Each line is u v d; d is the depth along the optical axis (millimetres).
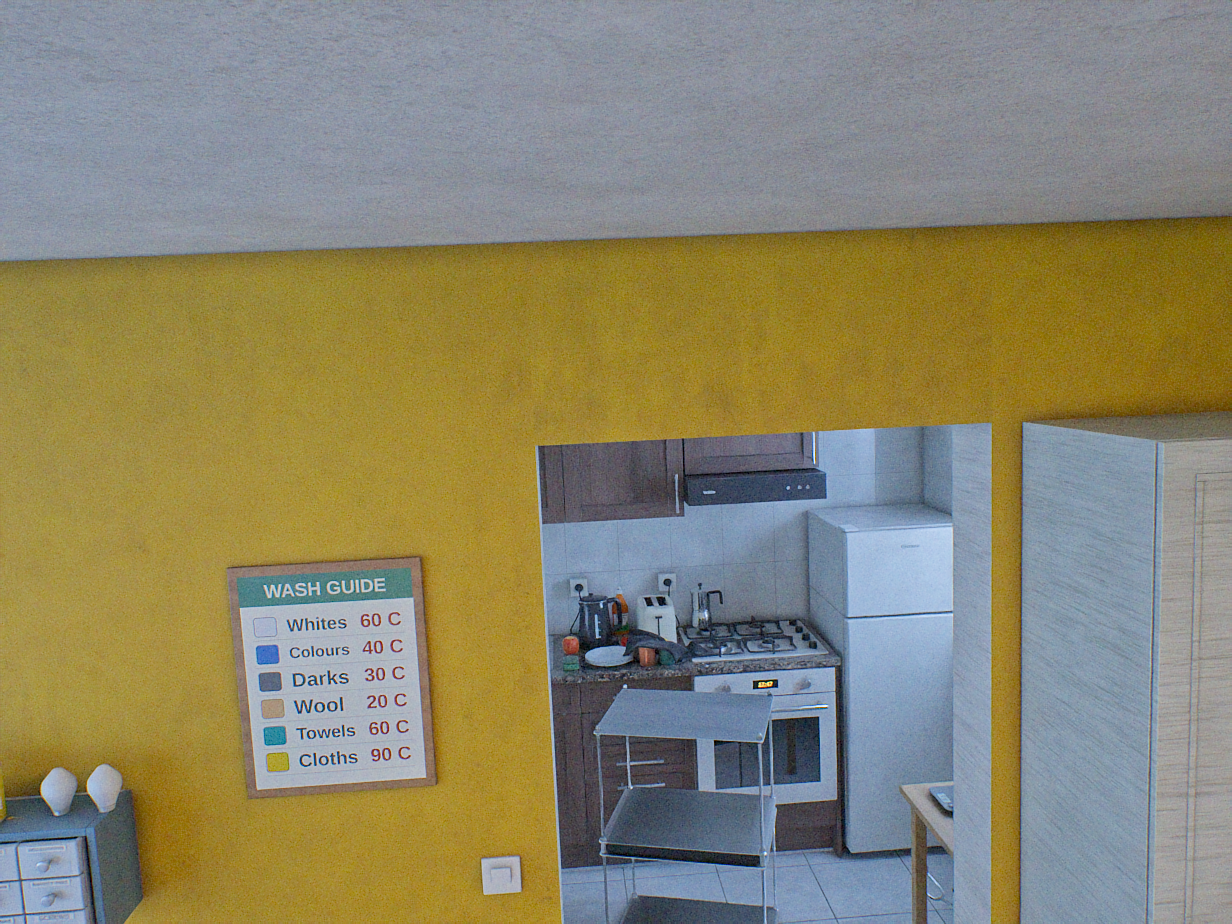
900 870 4062
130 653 1910
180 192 1200
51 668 1902
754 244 1904
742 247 1903
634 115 913
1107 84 877
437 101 833
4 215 1310
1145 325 1979
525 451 1919
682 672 3998
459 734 1976
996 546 2011
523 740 1987
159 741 1934
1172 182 1481
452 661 1958
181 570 1898
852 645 4029
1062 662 1862
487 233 1721
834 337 1936
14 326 1823
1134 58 797
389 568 1914
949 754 4116
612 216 1578
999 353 1964
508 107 864
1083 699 1792
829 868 4103
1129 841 1666
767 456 4214
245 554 1903
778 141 1058
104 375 1845
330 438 1889
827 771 4092
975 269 1941
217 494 1886
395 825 1989
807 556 4622
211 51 677
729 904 3826
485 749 1984
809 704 4052
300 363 1868
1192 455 1523
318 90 784
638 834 3482
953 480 2188
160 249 1741
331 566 1905
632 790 3834
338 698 1936
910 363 1953
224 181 1143
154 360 1848
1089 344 1975
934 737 4102
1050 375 1977
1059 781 1898
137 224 1440
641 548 4560
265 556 1906
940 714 4092
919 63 783
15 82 727
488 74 761
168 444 1868
